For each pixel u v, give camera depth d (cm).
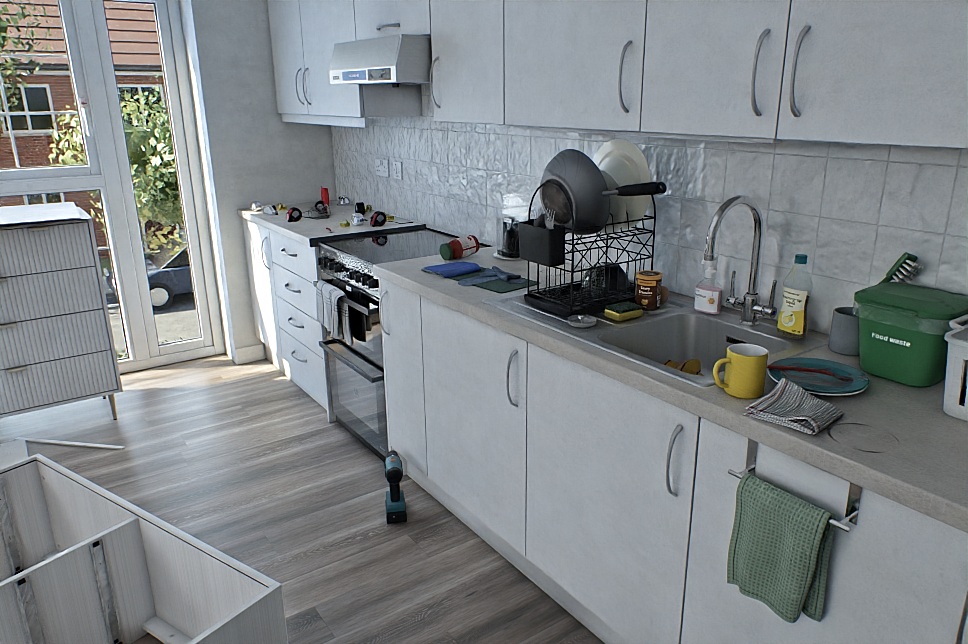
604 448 180.0
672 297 220.9
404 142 352.1
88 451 320.5
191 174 404.2
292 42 364.5
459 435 241.0
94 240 323.8
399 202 367.8
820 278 185.7
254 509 274.7
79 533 230.3
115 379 343.6
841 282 181.3
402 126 350.8
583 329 194.2
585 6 193.6
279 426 343.1
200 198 410.1
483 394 223.3
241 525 264.6
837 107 142.7
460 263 261.0
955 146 126.8
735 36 158.3
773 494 133.8
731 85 161.4
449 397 241.8
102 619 199.3
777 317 198.3
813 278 187.3
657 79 178.1
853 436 132.3
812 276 187.5
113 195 384.1
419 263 269.1
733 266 207.1
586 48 196.2
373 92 317.4
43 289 316.8
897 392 151.4
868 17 134.8
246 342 423.1
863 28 135.9
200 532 260.5
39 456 234.3
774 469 139.1
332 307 296.0
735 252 205.7
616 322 199.9
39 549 240.3
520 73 221.1
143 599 209.1
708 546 157.1
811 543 128.3
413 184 352.4
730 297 198.5
